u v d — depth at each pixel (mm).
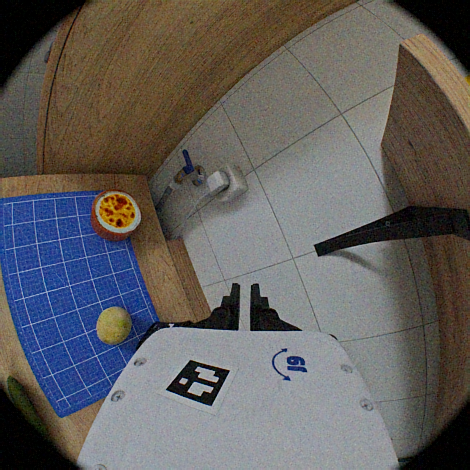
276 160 347
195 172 450
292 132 318
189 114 408
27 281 220
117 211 380
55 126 239
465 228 79
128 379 51
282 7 187
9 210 216
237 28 221
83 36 126
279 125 329
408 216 227
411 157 141
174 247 518
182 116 405
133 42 182
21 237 230
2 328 152
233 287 151
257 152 367
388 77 195
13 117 396
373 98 222
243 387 51
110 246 380
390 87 200
